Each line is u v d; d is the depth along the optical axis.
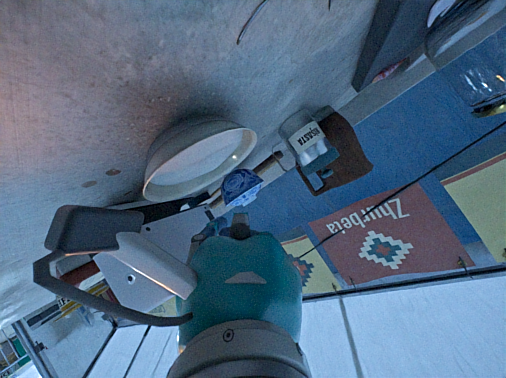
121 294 0.164
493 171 0.494
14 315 0.375
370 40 0.168
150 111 0.096
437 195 0.621
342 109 0.471
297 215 0.929
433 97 0.579
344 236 0.744
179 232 0.211
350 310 0.799
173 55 0.076
